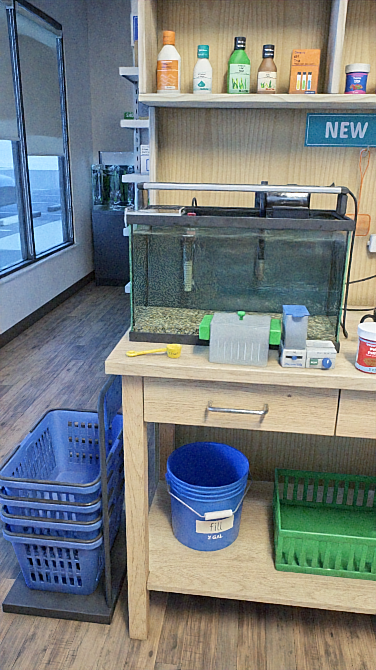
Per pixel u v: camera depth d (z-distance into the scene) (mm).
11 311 3755
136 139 2938
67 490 1388
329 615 1547
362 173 1503
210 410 1153
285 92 1458
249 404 1179
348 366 1148
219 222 1158
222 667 1384
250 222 1150
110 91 5212
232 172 1545
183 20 1431
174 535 1576
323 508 1701
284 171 1527
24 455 1581
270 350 1236
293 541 1408
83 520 1439
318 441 1801
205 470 1669
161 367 1143
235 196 1567
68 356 3498
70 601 1537
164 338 1265
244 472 1556
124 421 1234
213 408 1150
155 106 1473
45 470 1736
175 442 1872
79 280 5207
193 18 1426
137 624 1441
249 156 1525
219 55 1448
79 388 3022
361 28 1386
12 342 3740
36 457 1664
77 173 4985
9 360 3414
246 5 1401
